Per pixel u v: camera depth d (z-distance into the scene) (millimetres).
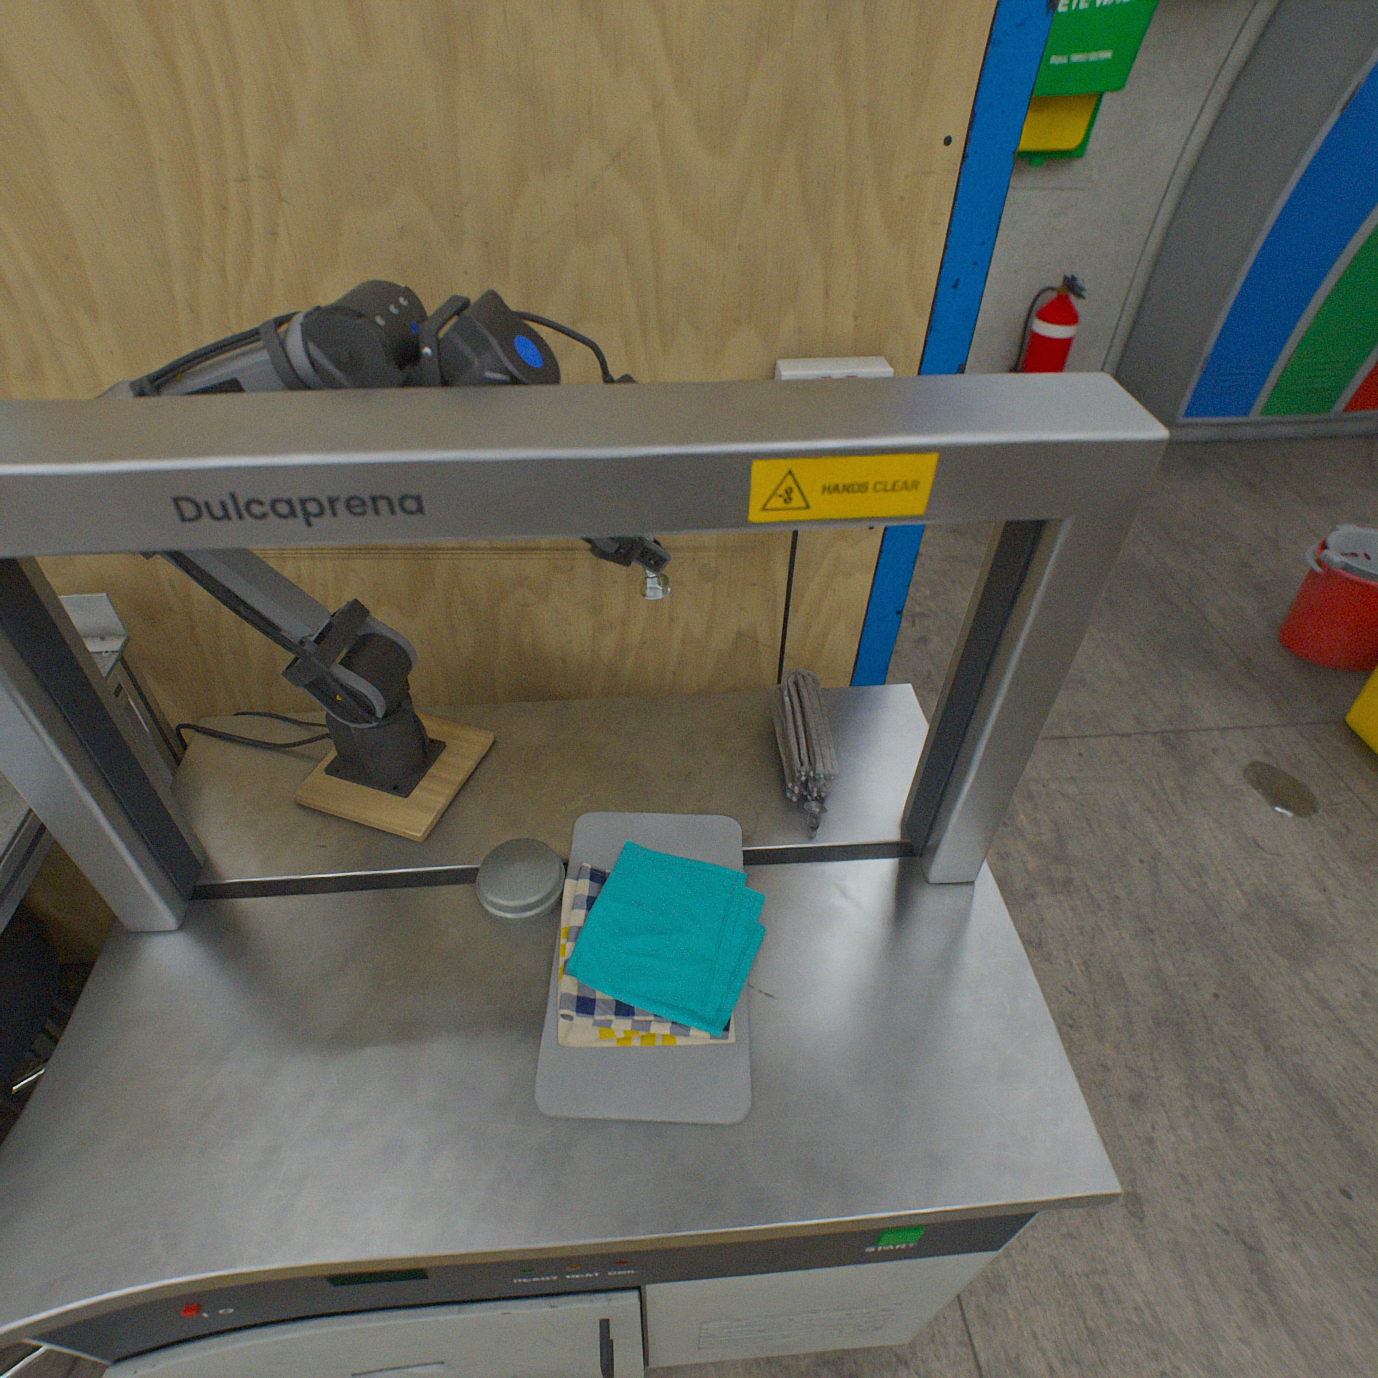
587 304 836
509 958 758
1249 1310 1214
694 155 756
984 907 801
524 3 674
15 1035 812
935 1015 724
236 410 512
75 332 814
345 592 1043
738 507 515
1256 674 2179
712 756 936
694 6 683
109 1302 583
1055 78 2531
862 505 521
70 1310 578
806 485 508
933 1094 676
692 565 1054
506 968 751
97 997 726
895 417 513
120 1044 697
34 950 869
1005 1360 1154
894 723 977
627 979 727
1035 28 713
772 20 693
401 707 838
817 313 859
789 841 853
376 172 744
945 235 817
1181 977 1565
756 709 991
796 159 764
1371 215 2631
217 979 741
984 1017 723
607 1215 612
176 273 786
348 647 847
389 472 482
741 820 872
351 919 786
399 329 570
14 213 751
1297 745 1997
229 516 493
